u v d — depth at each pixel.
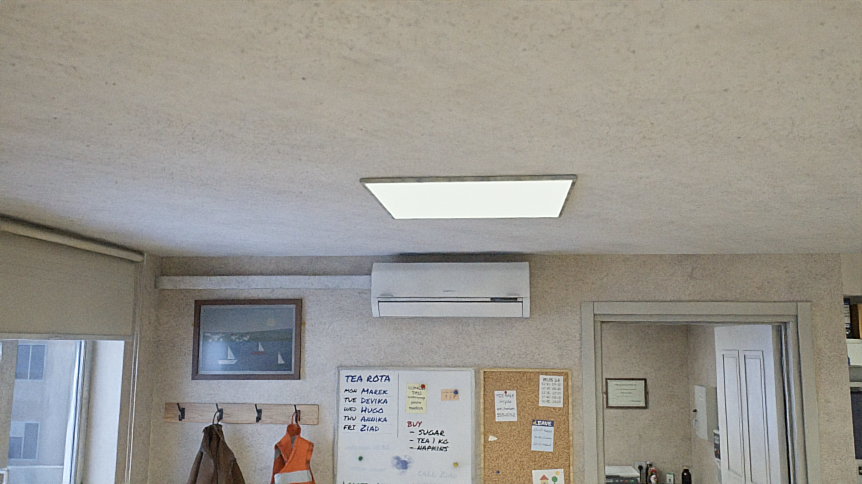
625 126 1.540
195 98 1.384
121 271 3.497
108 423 3.495
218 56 1.181
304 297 3.820
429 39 1.109
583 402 3.588
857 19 1.032
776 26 1.056
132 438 3.618
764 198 2.275
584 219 2.675
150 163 1.888
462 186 2.073
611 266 3.679
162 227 2.933
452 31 1.080
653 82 1.282
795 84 1.288
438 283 3.558
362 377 3.716
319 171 1.961
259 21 1.051
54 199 2.375
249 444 3.742
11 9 1.021
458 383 3.662
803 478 3.453
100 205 2.472
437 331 3.724
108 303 3.374
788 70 1.223
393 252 3.675
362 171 1.958
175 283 3.839
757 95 1.345
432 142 1.672
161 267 3.925
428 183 2.038
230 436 3.758
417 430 3.651
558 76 1.257
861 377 3.692
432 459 3.623
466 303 3.544
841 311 3.536
